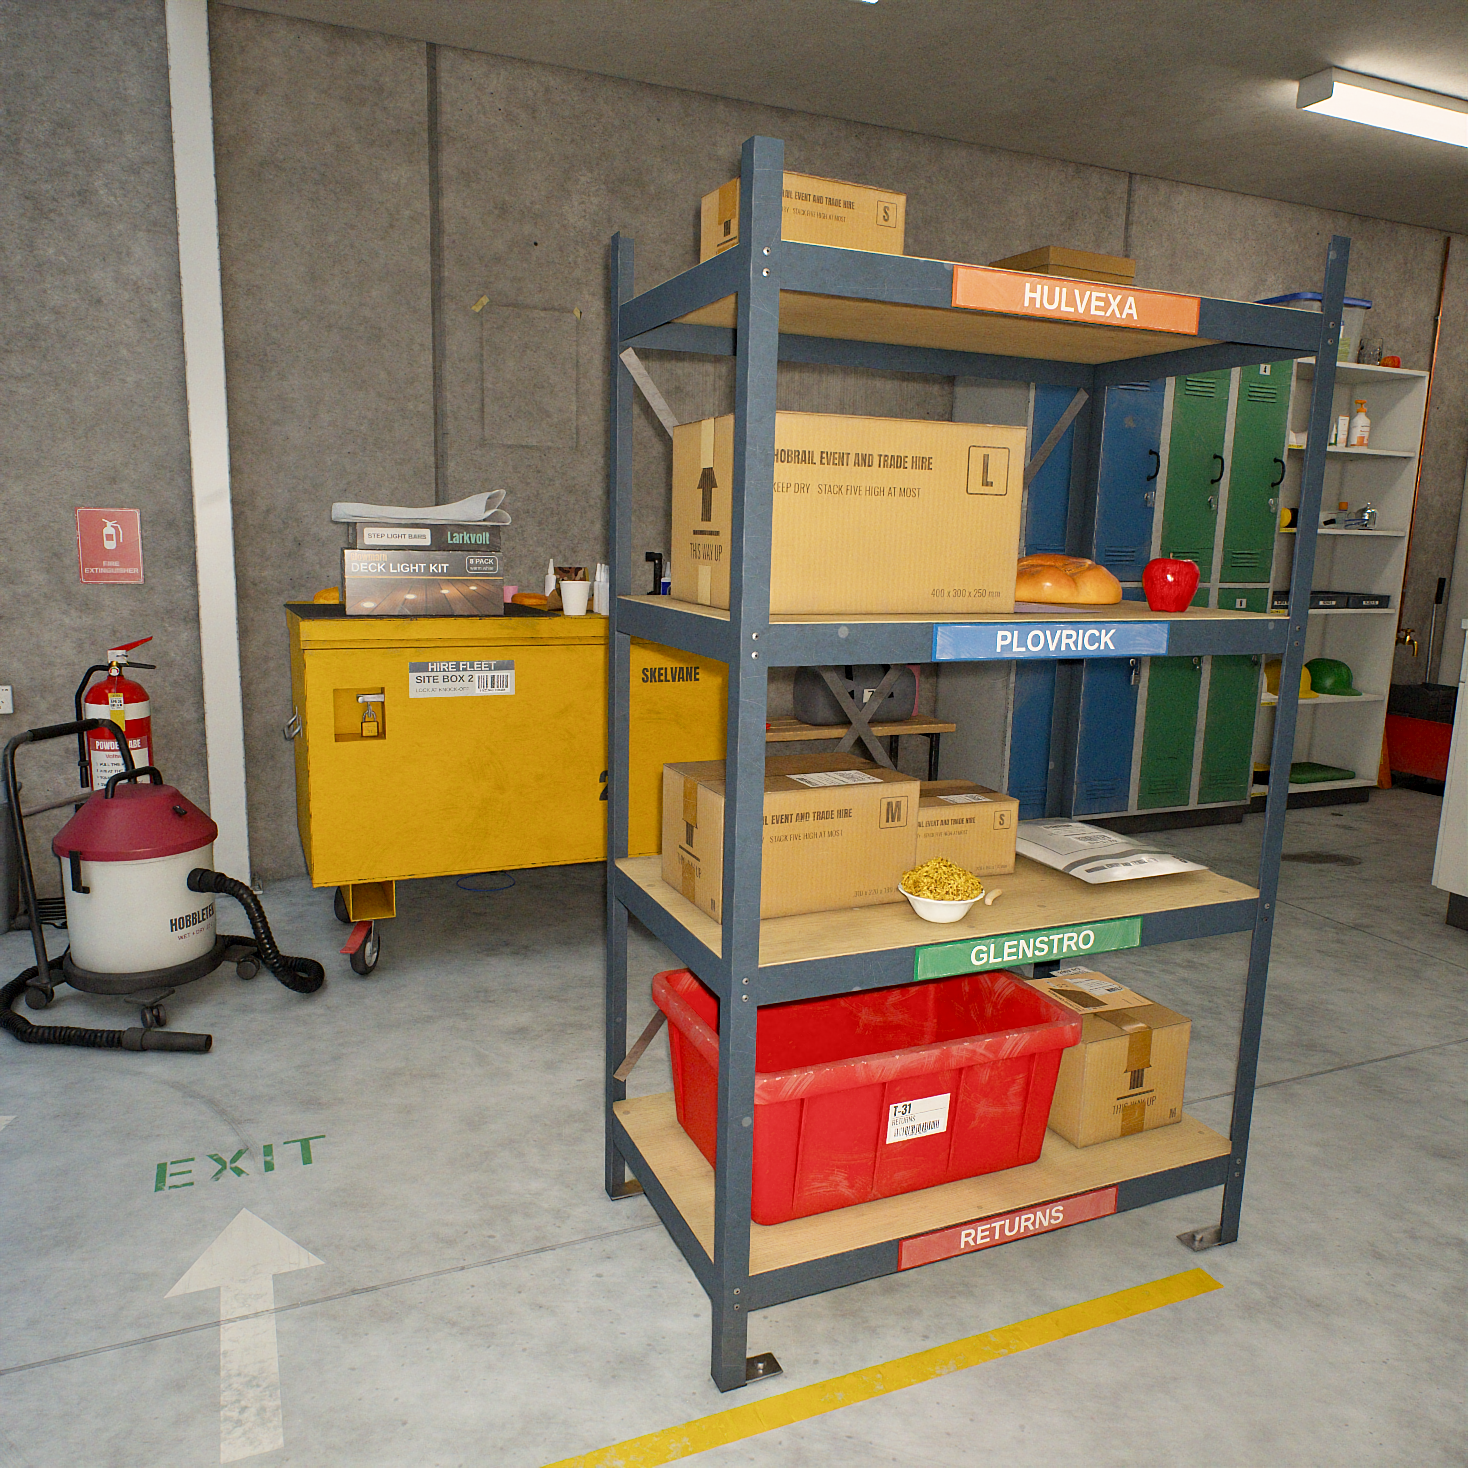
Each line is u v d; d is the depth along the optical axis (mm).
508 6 3106
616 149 3622
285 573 3453
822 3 3039
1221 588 4337
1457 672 5489
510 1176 1993
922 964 1514
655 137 3664
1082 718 4178
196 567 3355
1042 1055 1721
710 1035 1638
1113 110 3748
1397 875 3942
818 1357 1577
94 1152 2033
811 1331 1627
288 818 3577
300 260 3325
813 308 1605
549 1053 2458
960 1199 1676
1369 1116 2279
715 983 1461
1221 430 4204
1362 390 4972
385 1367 1537
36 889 3334
